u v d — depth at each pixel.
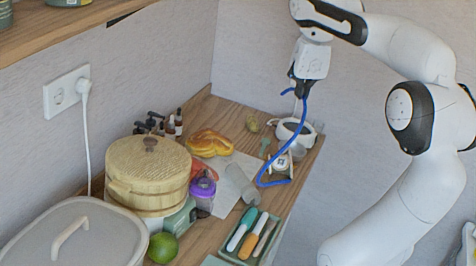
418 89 0.573
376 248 0.748
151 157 1.038
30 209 1.067
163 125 1.354
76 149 1.122
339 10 0.745
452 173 0.580
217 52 1.604
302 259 1.879
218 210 1.205
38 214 1.103
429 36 0.587
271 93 1.565
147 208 1.047
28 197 1.041
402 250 0.729
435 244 1.420
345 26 0.740
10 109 0.870
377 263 0.761
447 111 0.564
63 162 1.099
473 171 1.187
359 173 1.504
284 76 1.494
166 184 1.004
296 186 1.283
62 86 0.955
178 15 1.270
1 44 0.587
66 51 0.931
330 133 1.500
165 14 1.205
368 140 1.414
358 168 1.497
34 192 1.052
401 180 0.679
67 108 1.021
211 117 1.576
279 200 1.235
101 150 1.225
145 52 1.202
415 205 0.648
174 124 1.391
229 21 1.501
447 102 0.565
